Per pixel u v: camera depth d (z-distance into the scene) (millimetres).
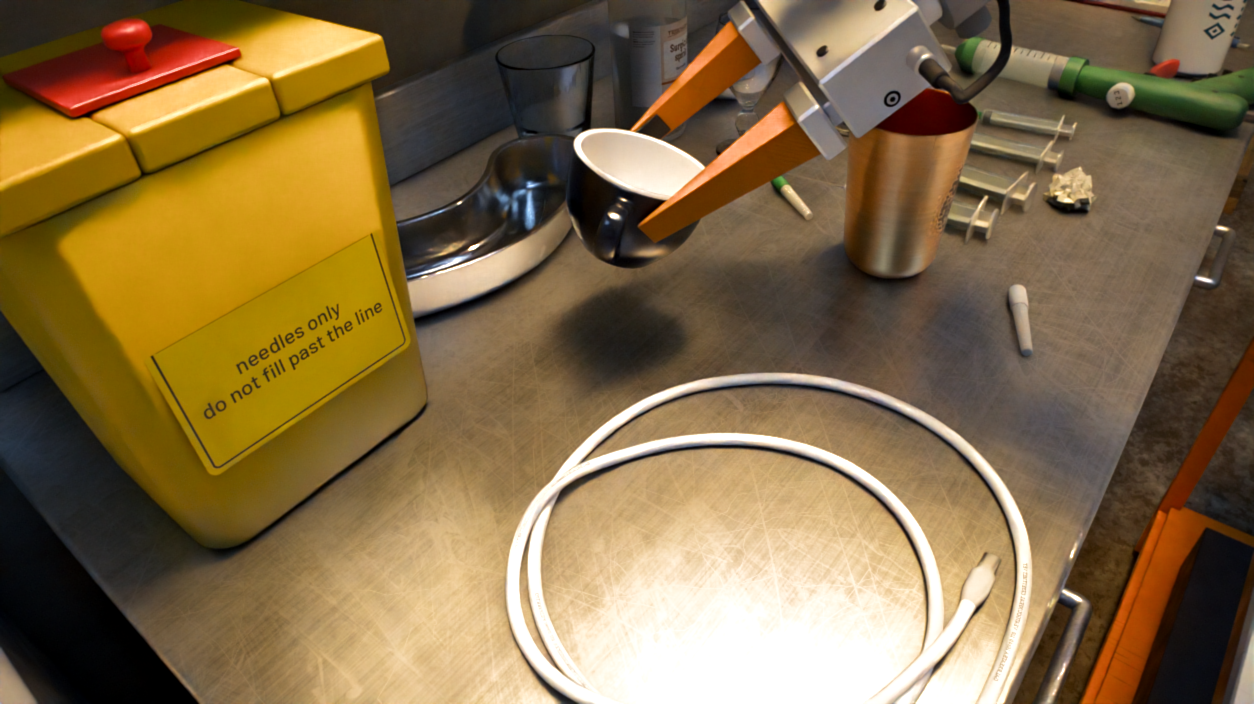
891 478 423
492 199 628
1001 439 440
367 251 393
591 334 531
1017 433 442
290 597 386
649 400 470
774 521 406
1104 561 1410
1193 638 1024
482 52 733
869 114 382
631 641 359
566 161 678
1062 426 444
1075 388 467
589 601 376
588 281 579
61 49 365
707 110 797
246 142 321
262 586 392
